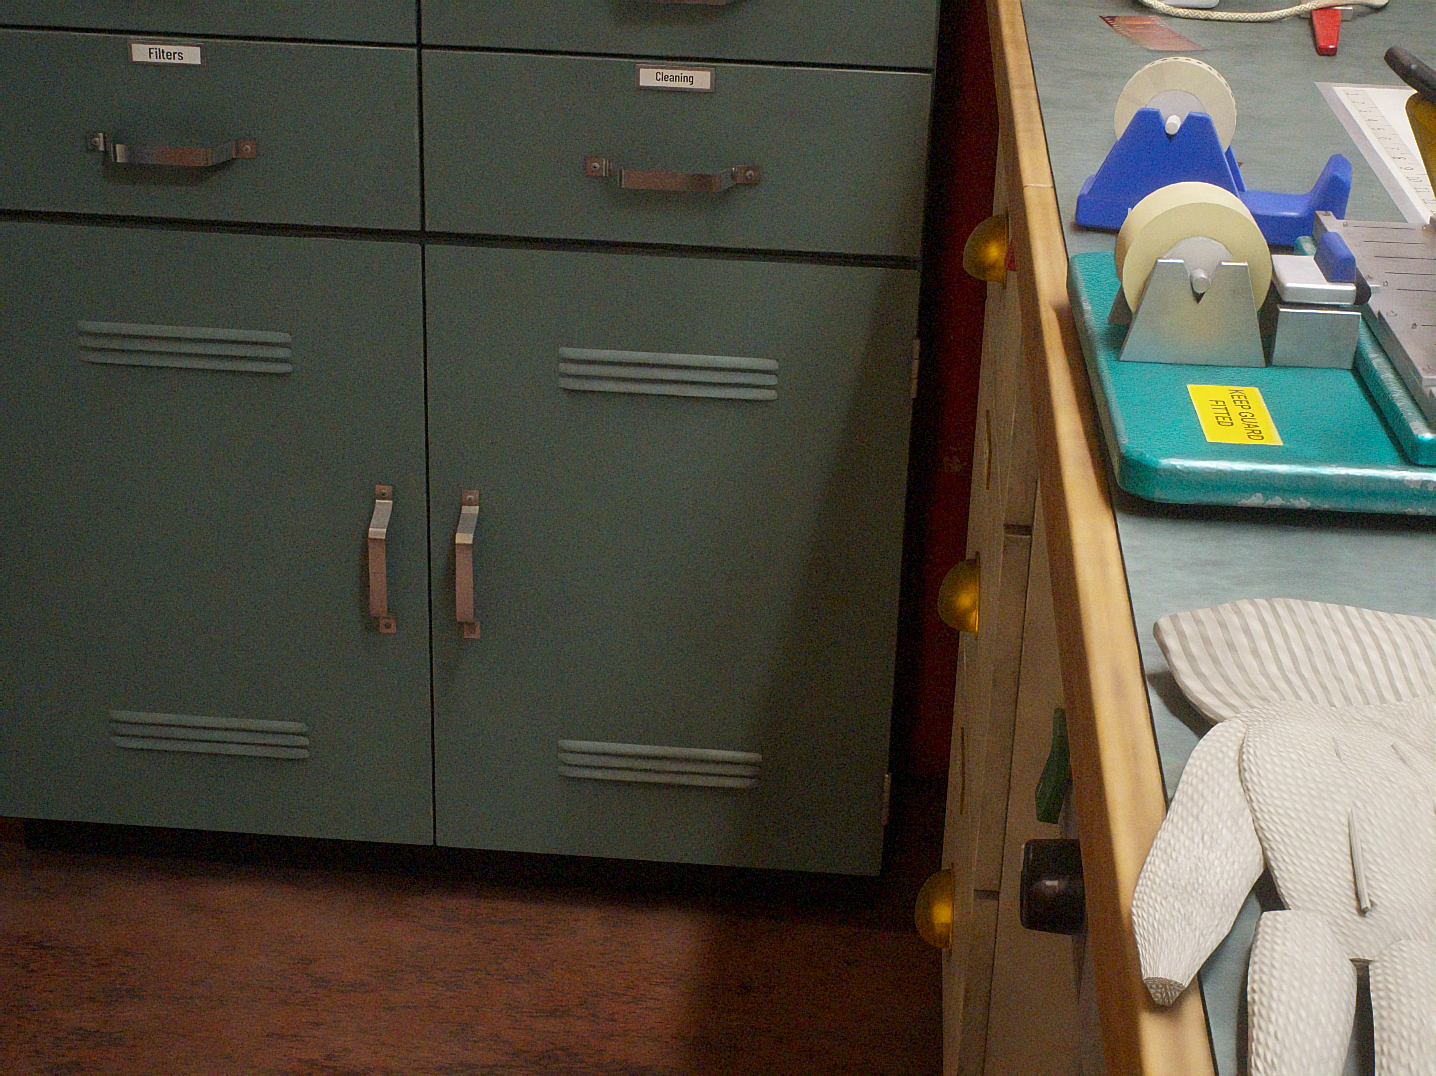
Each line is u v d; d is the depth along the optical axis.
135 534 2.036
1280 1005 0.449
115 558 2.046
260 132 1.886
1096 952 0.546
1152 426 0.710
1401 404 0.705
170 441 1.998
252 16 1.850
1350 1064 0.452
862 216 1.874
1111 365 0.760
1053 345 0.839
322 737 2.100
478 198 1.893
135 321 1.958
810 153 1.857
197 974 2.047
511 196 1.890
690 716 2.062
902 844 2.283
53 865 2.201
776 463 1.962
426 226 1.906
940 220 2.177
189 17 1.854
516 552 2.013
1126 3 1.437
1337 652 0.580
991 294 1.773
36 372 1.983
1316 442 0.701
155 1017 1.987
